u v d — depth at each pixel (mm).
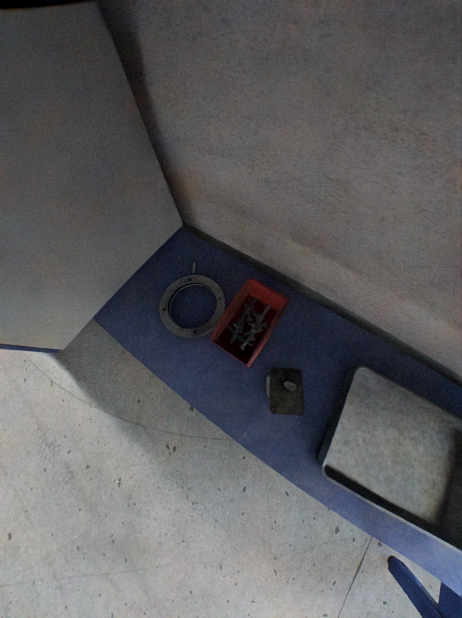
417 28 131
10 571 431
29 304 343
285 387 400
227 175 441
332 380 507
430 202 246
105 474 556
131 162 375
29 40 165
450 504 362
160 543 480
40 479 541
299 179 346
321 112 238
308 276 596
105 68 241
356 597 408
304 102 239
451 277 311
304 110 247
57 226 320
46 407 639
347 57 175
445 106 161
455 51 129
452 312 366
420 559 330
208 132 368
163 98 350
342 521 493
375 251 375
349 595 411
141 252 551
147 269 672
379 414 465
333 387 499
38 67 184
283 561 457
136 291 636
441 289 344
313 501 520
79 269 406
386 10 132
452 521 340
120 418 627
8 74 168
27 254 299
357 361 525
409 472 405
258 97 265
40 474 547
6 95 176
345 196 321
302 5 156
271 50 205
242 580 439
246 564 457
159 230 567
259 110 281
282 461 433
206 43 231
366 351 536
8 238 262
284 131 288
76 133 266
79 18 184
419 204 257
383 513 375
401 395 471
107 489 538
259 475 555
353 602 404
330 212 366
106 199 375
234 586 433
